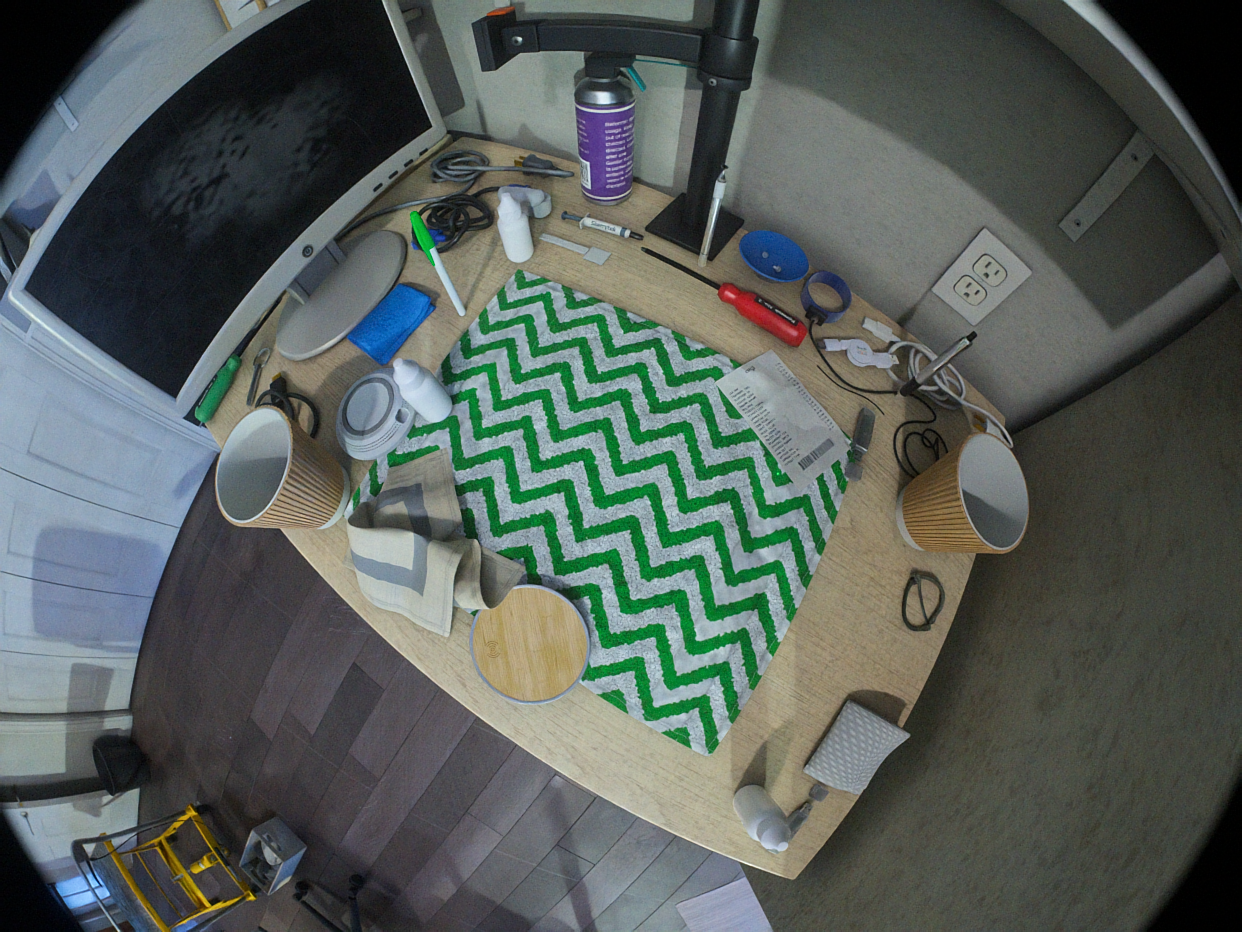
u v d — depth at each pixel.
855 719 0.302
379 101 0.284
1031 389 0.345
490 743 0.975
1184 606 0.081
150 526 0.933
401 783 0.935
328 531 0.361
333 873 0.826
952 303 0.348
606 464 0.371
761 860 0.287
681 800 0.306
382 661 1.021
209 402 0.376
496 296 0.415
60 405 0.419
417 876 0.853
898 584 0.348
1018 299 0.278
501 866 0.879
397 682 1.008
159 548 1.003
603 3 0.236
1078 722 0.143
